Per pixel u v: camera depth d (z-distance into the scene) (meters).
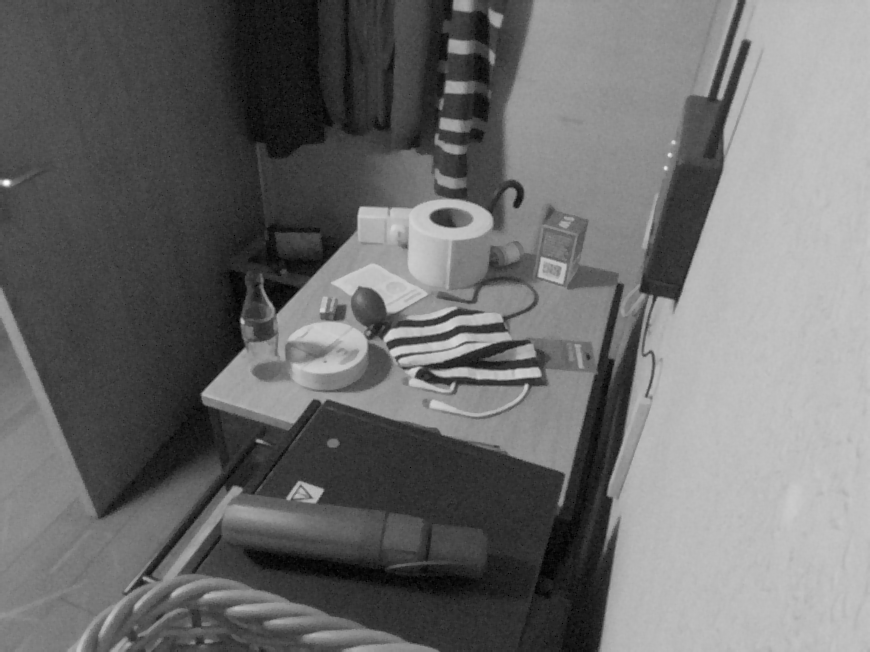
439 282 1.199
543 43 1.731
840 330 0.220
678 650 0.327
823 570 0.185
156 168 1.776
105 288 1.692
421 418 0.938
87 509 1.863
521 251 1.268
